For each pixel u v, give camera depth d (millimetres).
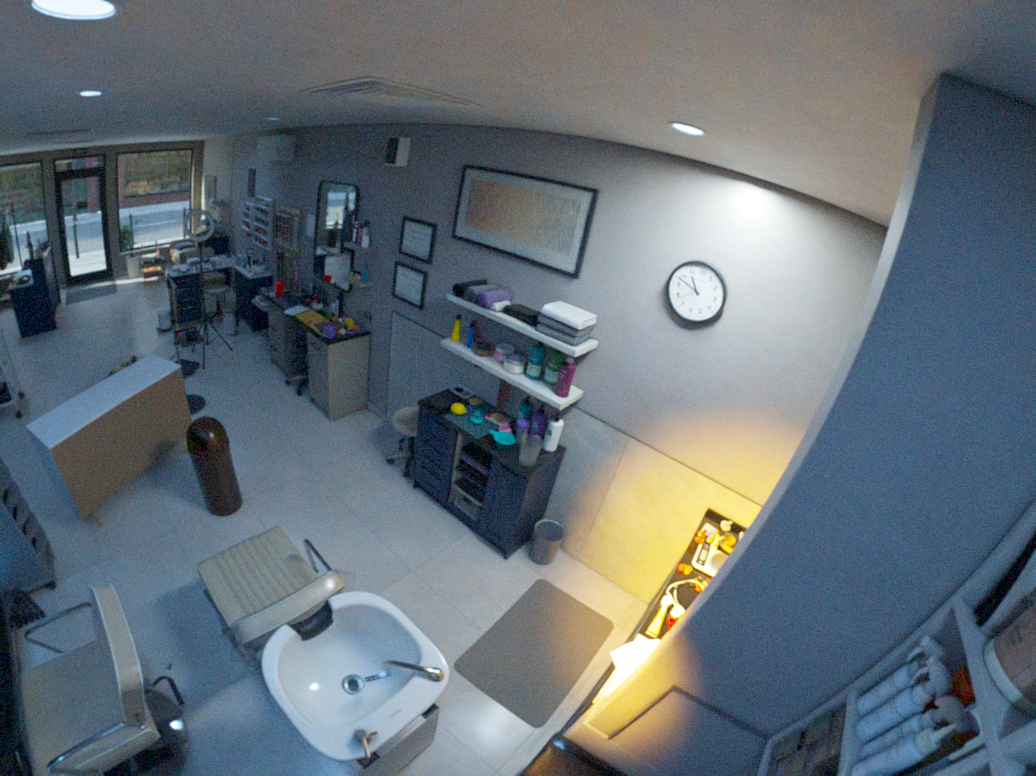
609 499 2514
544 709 1785
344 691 1130
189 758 1076
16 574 1195
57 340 3575
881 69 305
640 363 2181
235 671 1553
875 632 428
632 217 1985
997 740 155
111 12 359
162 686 1309
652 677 733
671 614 1490
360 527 2692
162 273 5830
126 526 2020
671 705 706
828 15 262
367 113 2265
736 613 584
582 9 465
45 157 3790
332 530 2604
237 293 5007
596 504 2586
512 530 2566
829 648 481
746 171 1509
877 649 426
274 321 3984
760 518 573
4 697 650
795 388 1697
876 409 399
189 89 1163
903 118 388
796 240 1529
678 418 2121
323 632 1201
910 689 328
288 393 3889
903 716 312
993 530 303
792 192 1475
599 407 2408
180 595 1796
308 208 3863
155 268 5987
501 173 2352
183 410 2663
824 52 340
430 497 3105
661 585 2430
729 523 1970
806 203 1451
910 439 374
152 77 868
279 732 1362
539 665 2029
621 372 2264
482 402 2871
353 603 1232
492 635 2165
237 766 1140
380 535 2674
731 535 1921
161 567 1894
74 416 1756
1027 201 219
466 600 2362
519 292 2541
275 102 1749
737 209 1656
